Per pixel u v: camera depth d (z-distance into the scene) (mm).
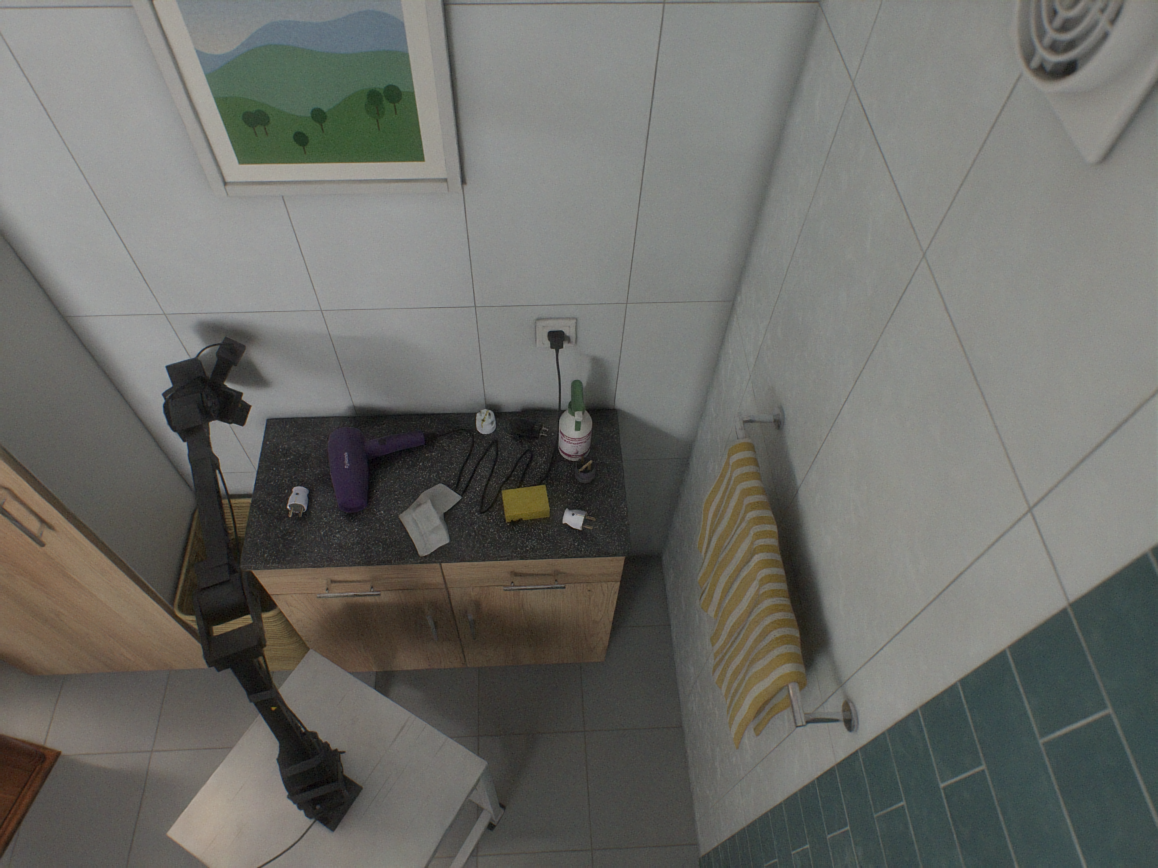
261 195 1306
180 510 2041
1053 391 638
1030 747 679
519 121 1241
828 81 1080
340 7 1068
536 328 1637
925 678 862
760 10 1112
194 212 1356
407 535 1705
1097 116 562
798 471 1249
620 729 2309
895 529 922
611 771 2244
